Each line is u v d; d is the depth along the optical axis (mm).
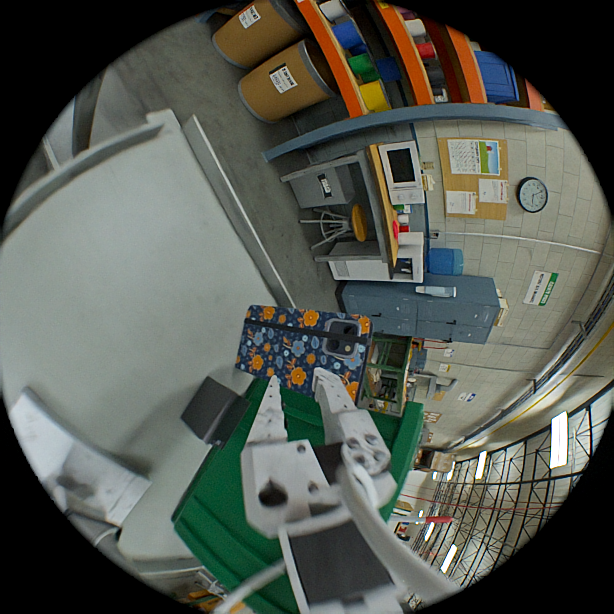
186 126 132
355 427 89
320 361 186
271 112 1032
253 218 1256
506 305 1378
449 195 1344
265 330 231
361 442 81
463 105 486
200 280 196
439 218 1563
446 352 2825
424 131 1054
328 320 193
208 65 594
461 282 1741
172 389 173
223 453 197
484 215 1275
